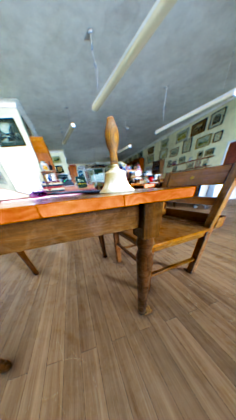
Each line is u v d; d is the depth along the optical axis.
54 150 6.489
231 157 3.853
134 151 8.203
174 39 1.942
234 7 1.638
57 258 1.125
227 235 1.254
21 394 0.374
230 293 0.632
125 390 0.363
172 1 1.010
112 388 0.369
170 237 0.520
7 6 1.444
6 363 0.420
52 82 2.494
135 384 0.373
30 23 1.605
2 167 3.480
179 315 0.552
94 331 0.521
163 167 6.547
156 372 0.392
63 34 1.750
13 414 0.341
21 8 1.469
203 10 1.638
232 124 3.610
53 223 0.211
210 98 3.470
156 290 0.691
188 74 2.611
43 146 3.475
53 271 0.944
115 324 0.540
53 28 1.676
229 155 3.881
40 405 0.352
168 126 3.172
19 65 2.109
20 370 0.426
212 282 0.709
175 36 1.903
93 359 0.436
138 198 0.186
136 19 1.664
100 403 0.345
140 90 2.929
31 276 0.911
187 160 5.212
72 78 2.447
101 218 0.237
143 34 1.221
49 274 0.914
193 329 0.495
